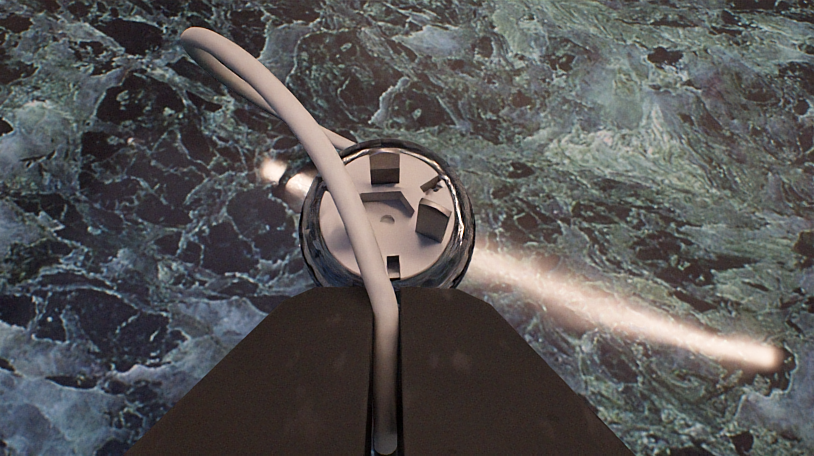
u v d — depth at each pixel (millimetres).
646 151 211
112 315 189
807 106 218
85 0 221
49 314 189
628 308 195
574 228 202
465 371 84
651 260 200
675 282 198
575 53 221
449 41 221
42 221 197
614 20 226
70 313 189
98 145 205
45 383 183
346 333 91
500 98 215
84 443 179
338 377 82
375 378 101
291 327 92
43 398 182
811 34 227
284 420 74
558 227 202
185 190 202
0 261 193
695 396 188
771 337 194
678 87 219
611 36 224
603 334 193
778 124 216
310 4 223
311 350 87
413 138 210
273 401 77
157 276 193
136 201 200
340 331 92
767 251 202
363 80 215
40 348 186
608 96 217
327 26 221
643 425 185
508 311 194
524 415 76
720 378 190
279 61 216
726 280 199
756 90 219
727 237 203
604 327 193
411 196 135
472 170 207
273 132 208
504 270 197
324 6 223
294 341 89
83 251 195
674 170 209
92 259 194
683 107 216
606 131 213
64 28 217
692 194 207
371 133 210
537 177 207
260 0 223
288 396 78
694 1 229
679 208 205
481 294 195
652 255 201
